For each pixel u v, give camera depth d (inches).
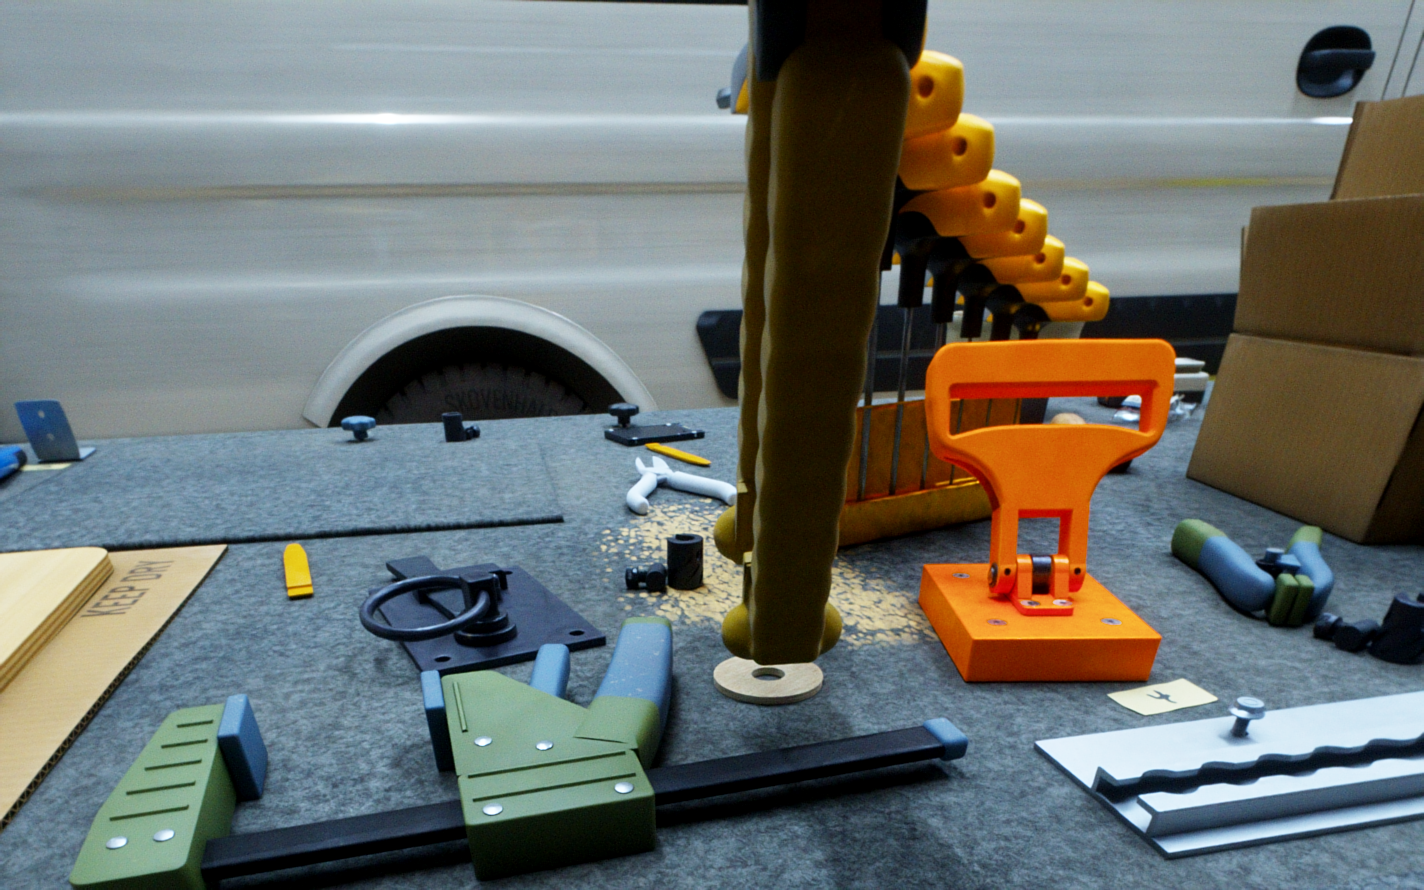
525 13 67.33
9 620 18.51
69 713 15.63
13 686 16.66
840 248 8.18
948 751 13.26
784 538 11.32
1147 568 22.15
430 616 19.58
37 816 13.15
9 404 75.40
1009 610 17.20
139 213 69.47
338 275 74.22
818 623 12.78
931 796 13.16
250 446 39.08
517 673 17.33
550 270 76.97
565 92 70.31
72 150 66.28
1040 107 77.15
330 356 77.29
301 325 75.52
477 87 69.11
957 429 24.75
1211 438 29.09
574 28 68.34
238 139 67.74
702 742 14.75
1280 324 25.75
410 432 41.47
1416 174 30.89
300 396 78.74
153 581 22.33
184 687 17.05
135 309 72.64
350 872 11.81
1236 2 75.86
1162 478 30.53
